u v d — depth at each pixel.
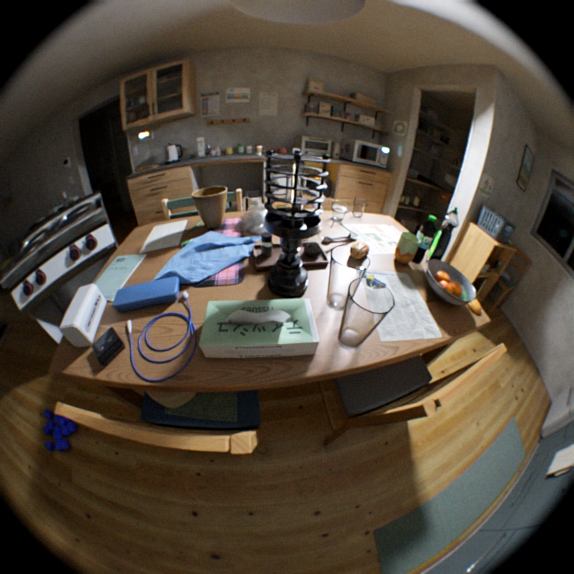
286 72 1.299
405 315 0.481
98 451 0.540
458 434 0.688
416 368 0.637
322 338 0.427
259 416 0.529
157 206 1.810
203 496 0.543
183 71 0.923
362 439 0.784
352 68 1.241
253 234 0.757
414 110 1.211
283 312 0.375
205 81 1.237
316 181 0.376
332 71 1.292
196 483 0.586
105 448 0.571
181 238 0.732
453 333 0.433
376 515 0.463
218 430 0.505
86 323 0.337
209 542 0.355
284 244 0.437
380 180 1.979
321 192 0.366
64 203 1.589
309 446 0.773
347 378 0.623
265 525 0.466
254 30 0.678
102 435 0.619
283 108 1.635
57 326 0.832
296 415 0.892
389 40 0.538
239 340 0.358
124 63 0.591
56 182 1.309
